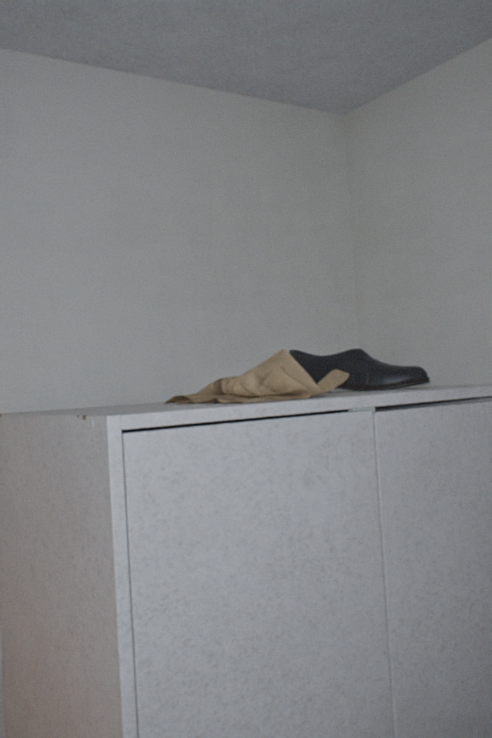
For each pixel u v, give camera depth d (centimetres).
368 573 95.9
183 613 81.0
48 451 95.0
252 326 153.2
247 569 85.9
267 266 156.3
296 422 91.1
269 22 124.7
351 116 169.0
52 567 94.9
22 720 109.4
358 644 94.2
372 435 97.8
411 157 153.5
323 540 92.2
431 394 104.4
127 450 78.7
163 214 143.5
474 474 108.2
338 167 169.1
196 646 81.6
